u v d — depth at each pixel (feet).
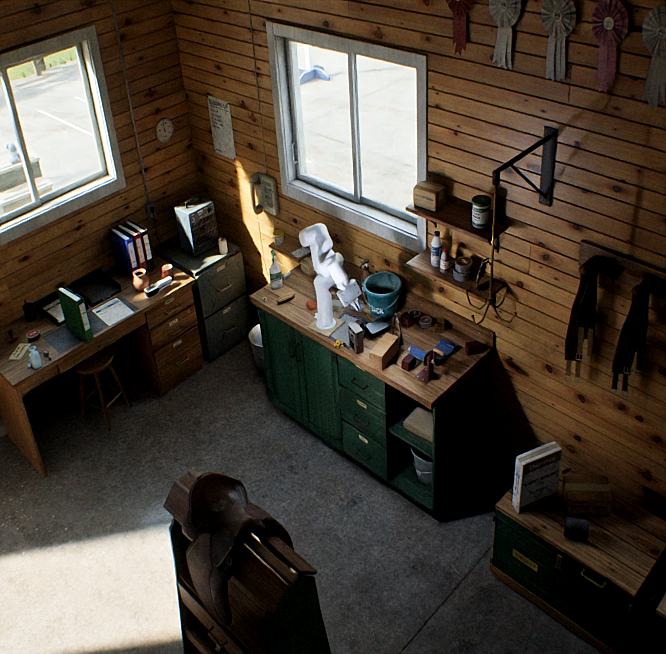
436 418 13.832
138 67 17.850
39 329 17.083
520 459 12.553
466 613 13.553
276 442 17.411
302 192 17.003
